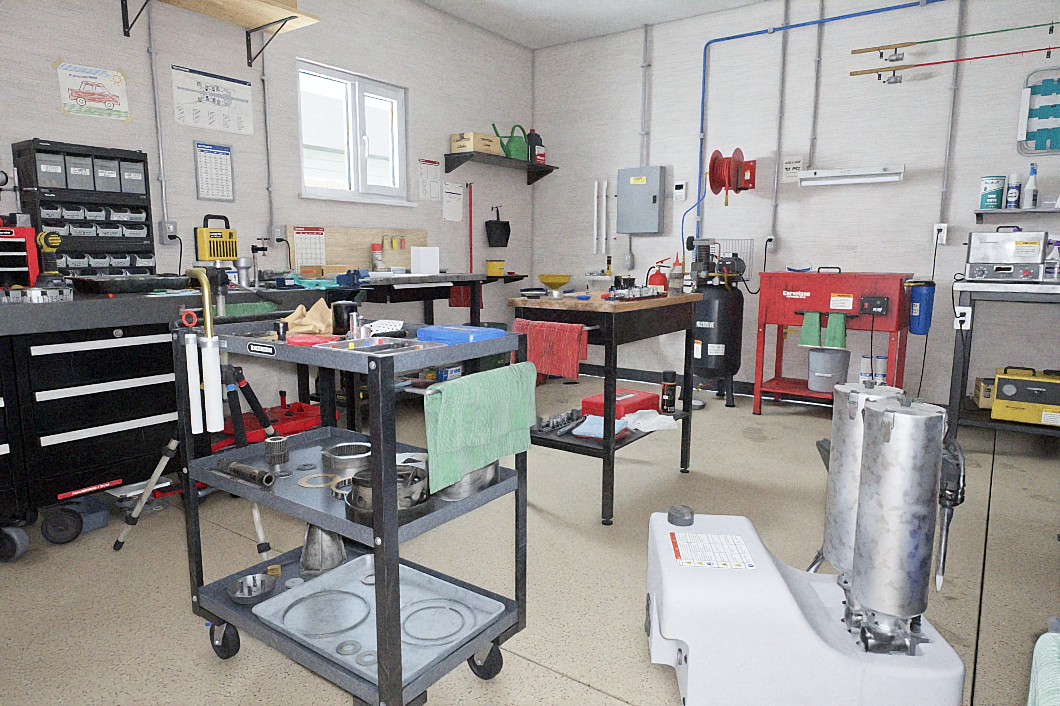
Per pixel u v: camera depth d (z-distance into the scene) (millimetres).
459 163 4866
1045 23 3746
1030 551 2381
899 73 4178
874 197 4340
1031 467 3320
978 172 4005
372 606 1676
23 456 2264
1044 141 3773
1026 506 2806
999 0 3851
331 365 1263
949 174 4090
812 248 4595
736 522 1716
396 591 1263
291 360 1335
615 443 2645
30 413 2253
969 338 4057
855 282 3938
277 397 3972
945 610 1985
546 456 3468
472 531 2533
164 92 3299
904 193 4239
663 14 4833
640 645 1802
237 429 2217
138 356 2525
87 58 3017
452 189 5037
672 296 2890
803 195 4588
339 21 4089
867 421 1442
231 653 1709
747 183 4788
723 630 1420
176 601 2018
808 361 4317
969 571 2229
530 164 5353
